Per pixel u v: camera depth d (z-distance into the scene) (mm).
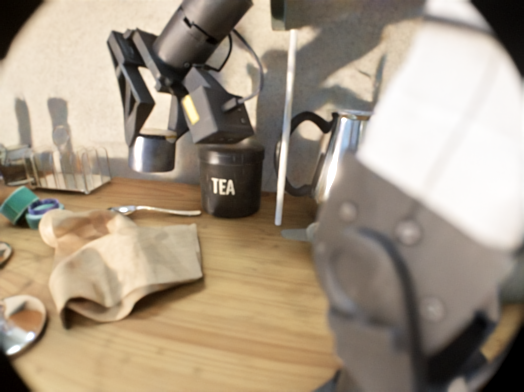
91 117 505
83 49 450
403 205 74
